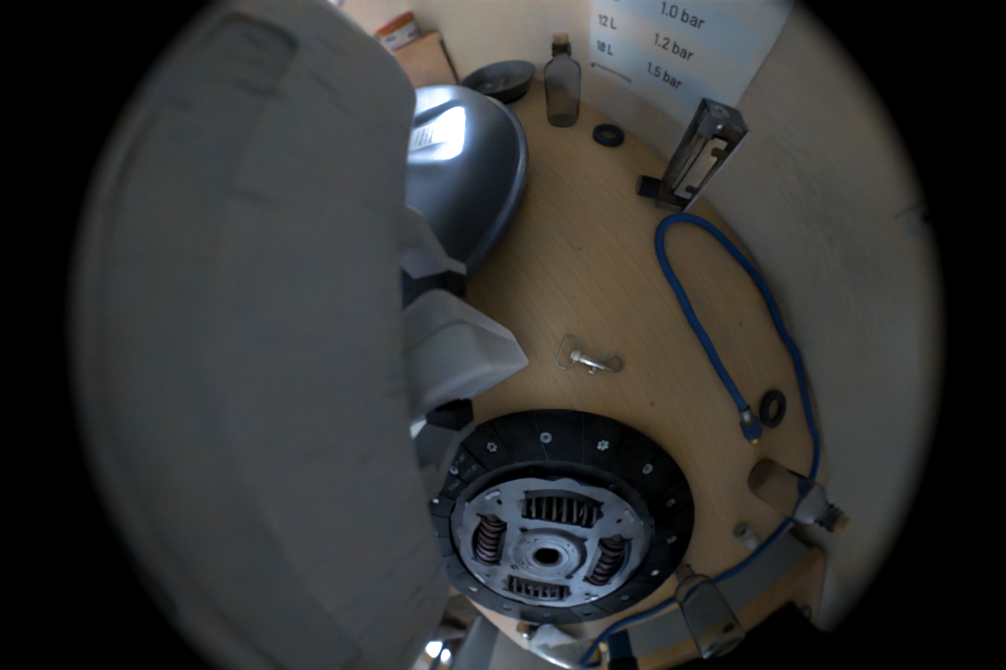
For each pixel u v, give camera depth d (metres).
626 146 0.172
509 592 0.133
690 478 0.133
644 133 0.163
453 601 0.813
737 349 0.134
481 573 0.145
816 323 0.089
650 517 0.128
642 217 0.164
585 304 0.171
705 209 0.149
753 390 0.126
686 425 0.141
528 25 0.134
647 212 0.164
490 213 0.137
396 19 0.181
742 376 0.131
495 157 0.126
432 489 0.062
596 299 0.169
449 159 0.120
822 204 0.050
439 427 0.084
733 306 0.138
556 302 0.176
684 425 0.141
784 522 0.086
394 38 0.217
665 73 0.090
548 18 0.111
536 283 0.181
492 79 0.213
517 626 0.130
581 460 0.146
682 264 0.153
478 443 0.164
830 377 0.081
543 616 0.130
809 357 0.104
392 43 0.228
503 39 0.179
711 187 0.139
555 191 0.185
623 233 0.168
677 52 0.067
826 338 0.081
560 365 0.160
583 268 0.173
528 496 0.142
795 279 0.099
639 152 0.168
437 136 0.124
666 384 0.149
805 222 0.070
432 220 0.121
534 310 0.180
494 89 0.209
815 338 0.093
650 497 0.128
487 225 0.140
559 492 0.139
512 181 0.141
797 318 0.109
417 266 0.078
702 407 0.139
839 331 0.067
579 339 0.169
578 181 0.181
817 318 0.087
